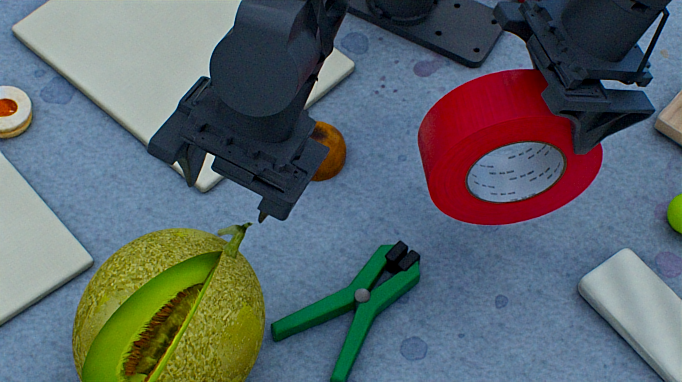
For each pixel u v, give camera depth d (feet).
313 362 4.286
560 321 4.397
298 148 3.526
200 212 4.539
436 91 4.829
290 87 3.136
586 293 4.399
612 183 4.670
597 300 4.373
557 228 4.570
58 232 4.430
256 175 3.441
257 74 3.142
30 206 4.474
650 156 4.732
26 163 4.603
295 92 3.138
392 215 4.567
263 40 3.104
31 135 4.660
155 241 3.909
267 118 3.434
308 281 4.428
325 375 4.266
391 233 4.532
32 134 4.662
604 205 4.624
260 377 4.252
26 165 4.599
